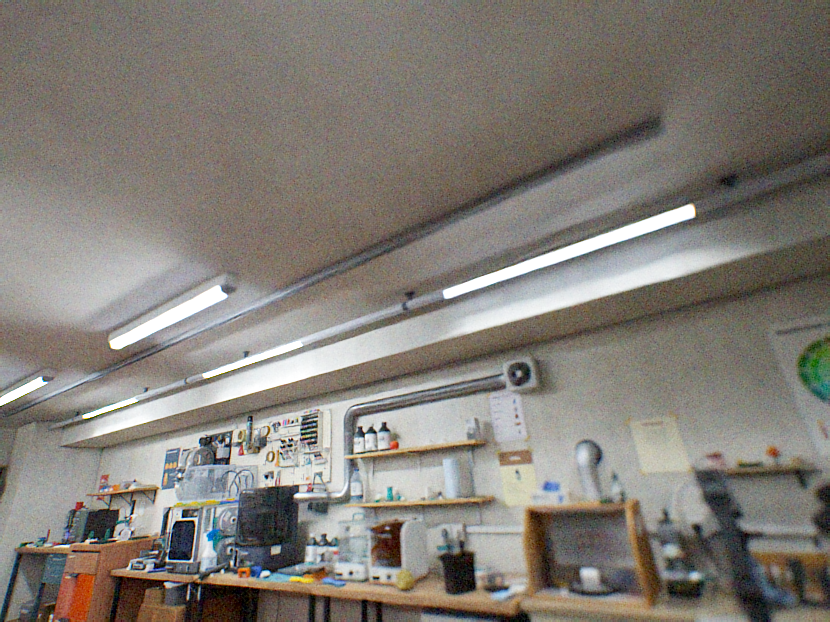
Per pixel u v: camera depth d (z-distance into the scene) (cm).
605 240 190.4
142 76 112.6
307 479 334.6
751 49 118.0
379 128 134.0
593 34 110.4
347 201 166.8
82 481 538.7
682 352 215.3
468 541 250.3
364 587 221.3
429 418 289.6
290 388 329.4
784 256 173.0
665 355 219.2
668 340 220.3
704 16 108.3
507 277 231.1
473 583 198.7
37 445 512.5
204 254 195.6
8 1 94.6
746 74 125.4
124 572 343.2
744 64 122.2
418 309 260.8
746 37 114.5
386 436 292.1
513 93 125.4
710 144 151.6
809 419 181.6
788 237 164.9
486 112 131.1
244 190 156.7
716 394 202.4
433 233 185.0
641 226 182.6
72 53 105.9
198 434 446.4
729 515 129.6
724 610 142.8
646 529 184.9
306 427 347.8
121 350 308.2
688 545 192.7
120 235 177.6
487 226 190.2
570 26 108.0
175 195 156.8
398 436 300.1
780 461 183.3
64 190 150.6
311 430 342.7
